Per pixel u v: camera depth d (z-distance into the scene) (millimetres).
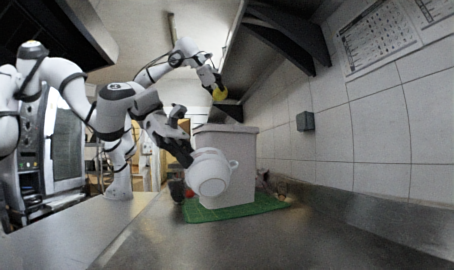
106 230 446
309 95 641
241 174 688
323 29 478
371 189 342
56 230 327
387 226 241
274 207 620
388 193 282
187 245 349
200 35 2403
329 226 388
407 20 153
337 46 430
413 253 138
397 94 252
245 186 698
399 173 255
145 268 237
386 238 233
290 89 793
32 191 611
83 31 737
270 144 1066
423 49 144
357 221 342
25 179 596
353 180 416
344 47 400
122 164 867
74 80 335
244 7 446
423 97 179
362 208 334
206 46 2748
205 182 349
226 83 1220
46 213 783
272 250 318
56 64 286
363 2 261
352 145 426
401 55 210
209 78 776
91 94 3520
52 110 806
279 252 306
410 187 218
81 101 383
